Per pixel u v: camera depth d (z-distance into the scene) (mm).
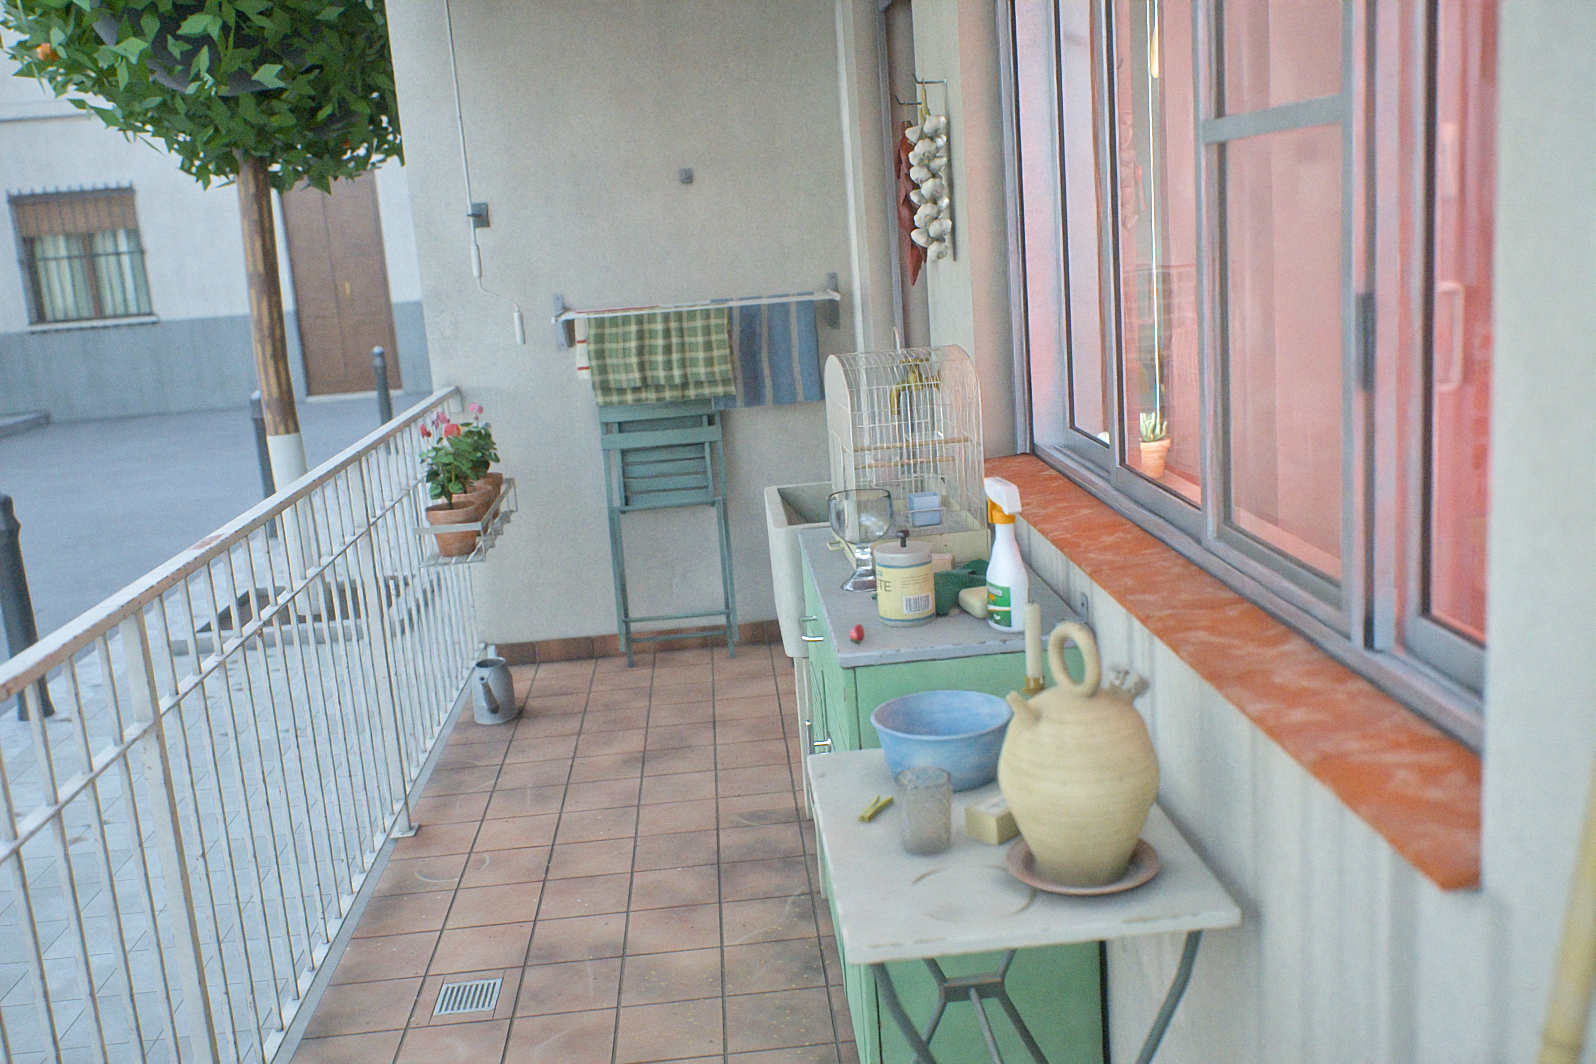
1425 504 1499
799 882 3339
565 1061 2686
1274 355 1720
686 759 4167
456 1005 2914
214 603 2522
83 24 4764
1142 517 2271
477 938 3188
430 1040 2792
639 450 5069
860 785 1971
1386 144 1453
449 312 4983
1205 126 1868
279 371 5936
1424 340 1466
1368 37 1452
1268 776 1514
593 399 5071
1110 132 2396
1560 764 970
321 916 3000
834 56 4898
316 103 5547
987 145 2900
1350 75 1447
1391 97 1445
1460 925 1127
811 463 5163
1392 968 1256
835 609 2404
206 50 4819
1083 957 2280
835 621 2332
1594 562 912
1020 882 1654
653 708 4635
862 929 1573
